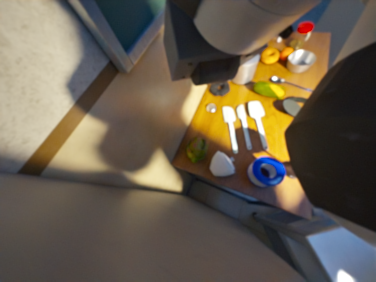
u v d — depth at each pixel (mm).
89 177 264
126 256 108
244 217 1111
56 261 78
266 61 747
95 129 246
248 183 537
